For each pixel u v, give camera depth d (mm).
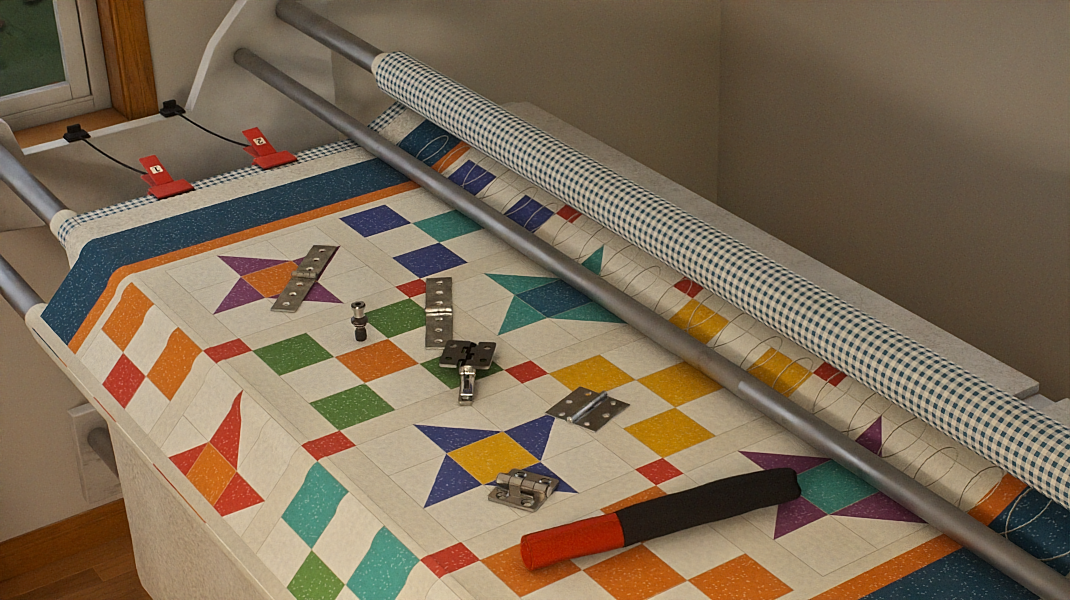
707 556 1940
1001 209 3506
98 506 3630
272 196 2765
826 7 3761
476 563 1939
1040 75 3319
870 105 3736
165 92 3354
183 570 2733
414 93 2848
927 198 3674
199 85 3219
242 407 2250
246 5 3205
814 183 3966
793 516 2000
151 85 3314
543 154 2591
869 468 2027
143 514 2825
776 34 3924
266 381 2283
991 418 1953
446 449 2136
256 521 2149
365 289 2493
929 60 3551
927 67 3562
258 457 2196
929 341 2720
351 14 3517
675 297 2393
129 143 3180
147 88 3312
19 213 3113
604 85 3956
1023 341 3563
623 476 2077
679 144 4154
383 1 3547
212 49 3206
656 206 2413
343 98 3583
